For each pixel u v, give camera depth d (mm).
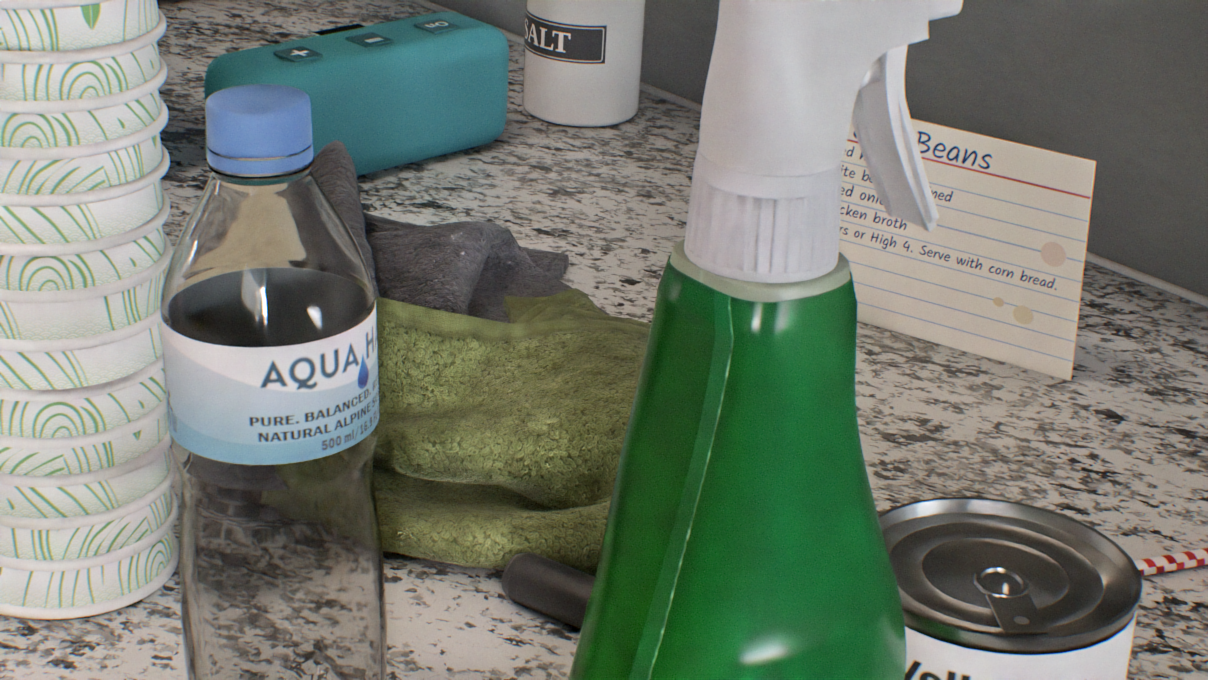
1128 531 862
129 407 754
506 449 828
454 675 748
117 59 708
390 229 1091
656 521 503
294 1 1480
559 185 1183
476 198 1160
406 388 867
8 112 697
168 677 739
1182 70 1060
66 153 705
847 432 506
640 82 1344
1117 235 1110
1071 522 628
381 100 1162
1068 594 597
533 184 1183
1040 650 572
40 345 727
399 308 869
